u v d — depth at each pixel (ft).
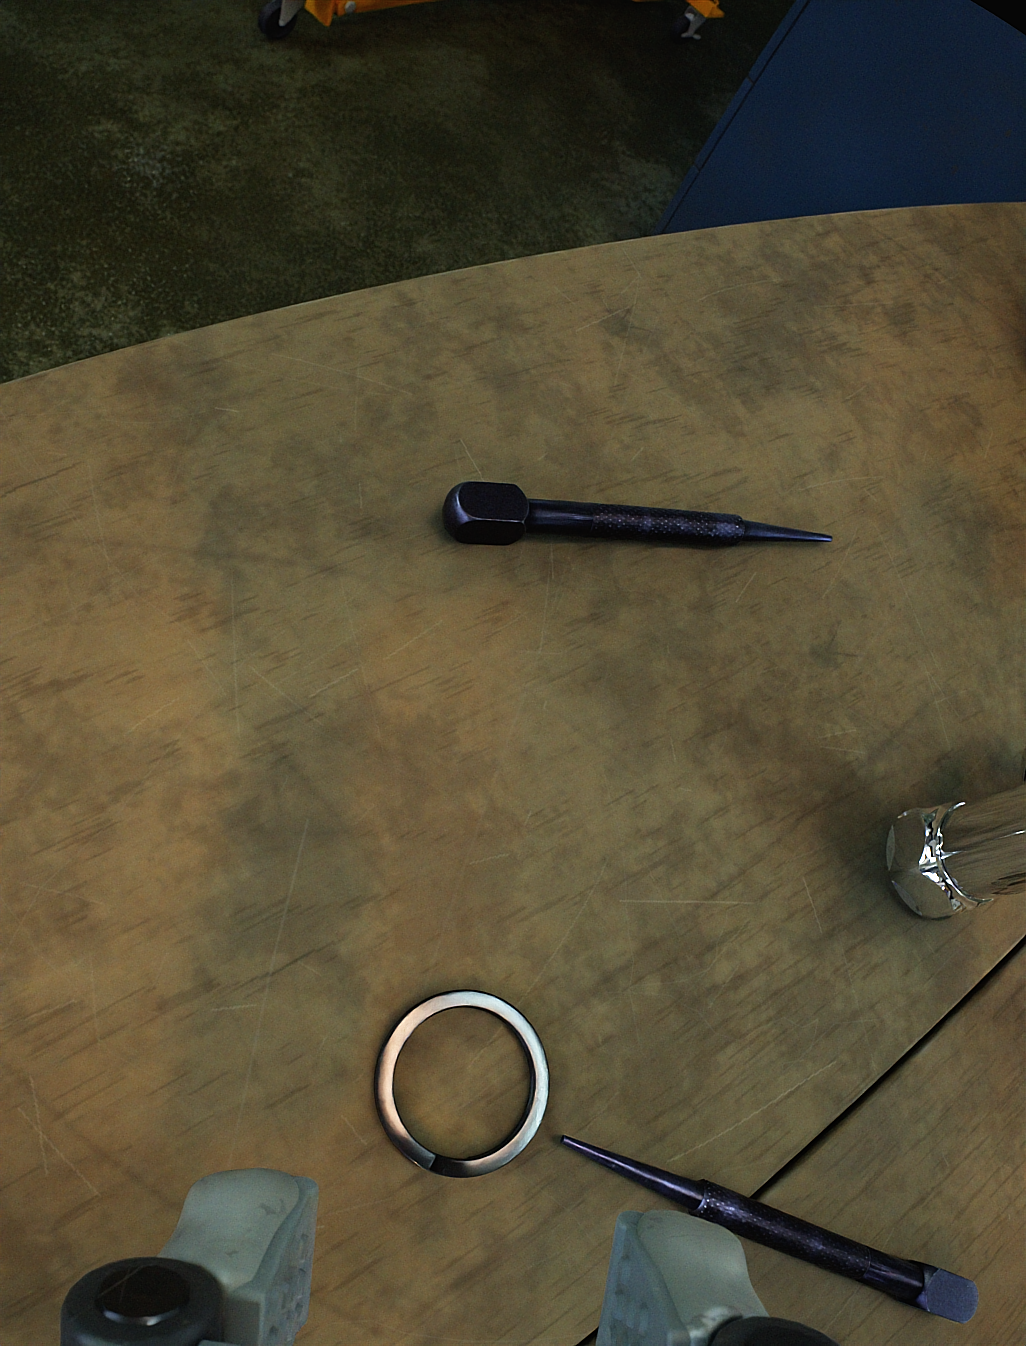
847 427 0.715
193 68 3.824
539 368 0.618
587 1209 0.483
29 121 3.455
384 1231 0.446
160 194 3.575
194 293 3.506
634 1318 0.252
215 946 0.452
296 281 3.686
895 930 0.601
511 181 4.282
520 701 0.546
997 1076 0.600
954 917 0.622
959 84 2.560
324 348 0.562
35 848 0.434
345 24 4.239
